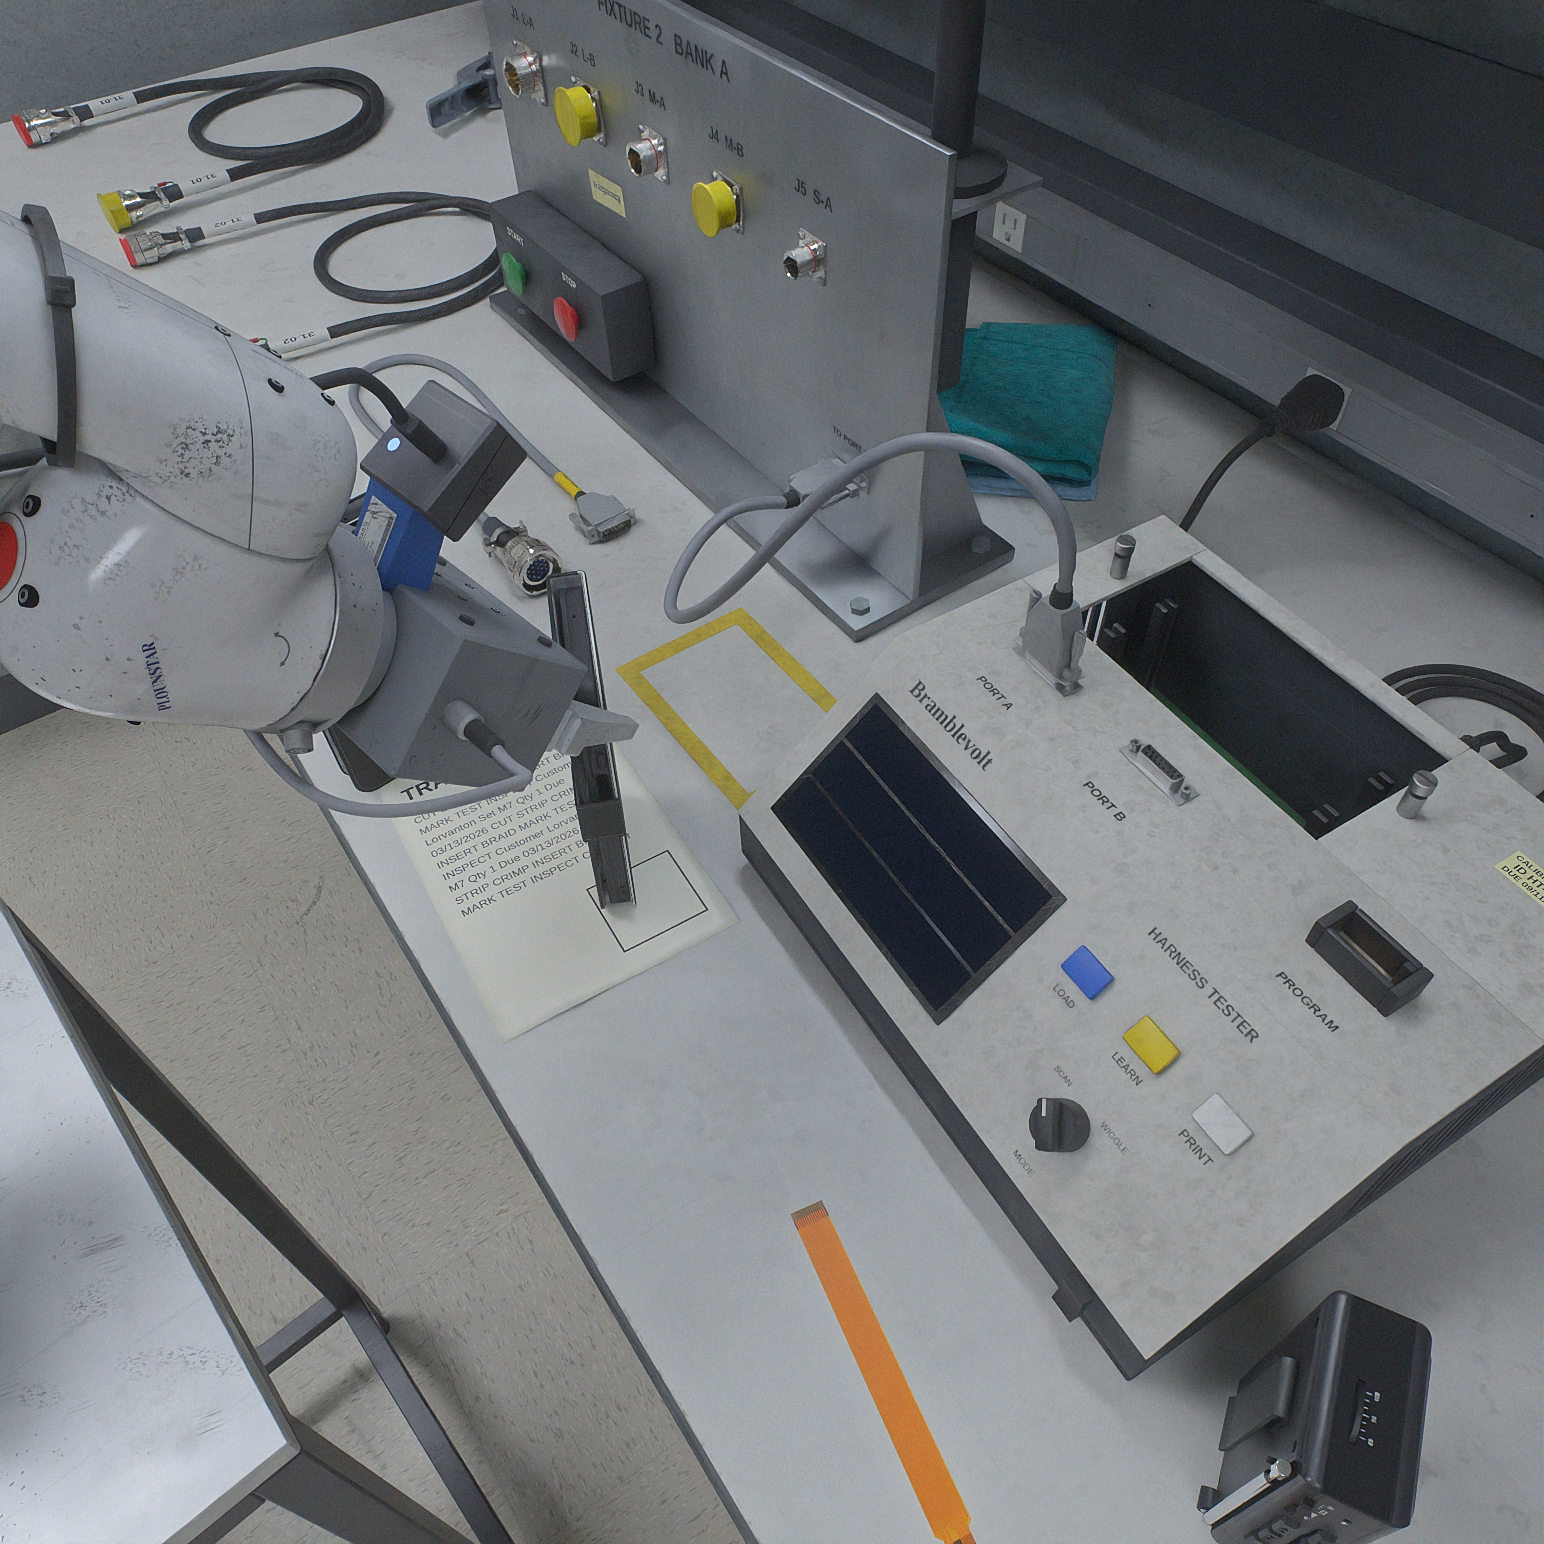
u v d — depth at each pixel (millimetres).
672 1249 547
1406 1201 551
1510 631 783
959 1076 543
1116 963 515
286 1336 1219
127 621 343
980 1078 537
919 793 588
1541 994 478
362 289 1097
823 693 767
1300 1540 418
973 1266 538
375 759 434
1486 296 760
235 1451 515
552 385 1004
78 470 339
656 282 898
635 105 806
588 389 981
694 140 765
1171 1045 490
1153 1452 489
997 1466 488
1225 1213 467
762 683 775
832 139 650
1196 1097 484
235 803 1842
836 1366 514
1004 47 989
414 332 1065
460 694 432
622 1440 1266
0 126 1386
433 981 642
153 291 339
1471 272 761
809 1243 547
